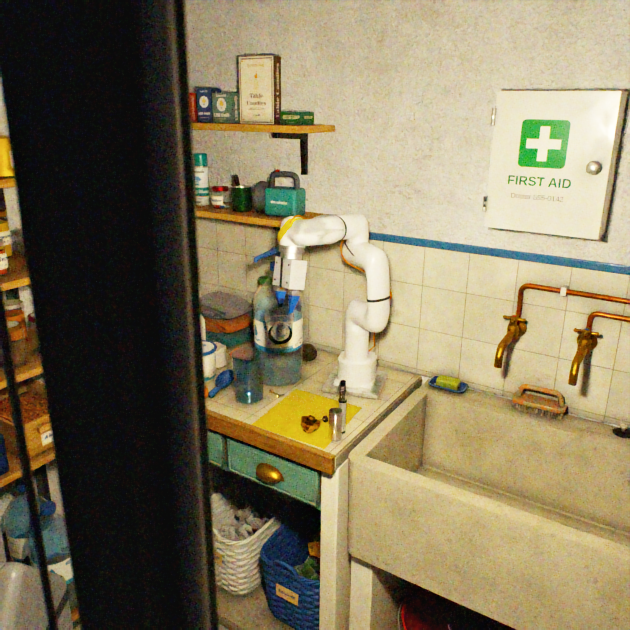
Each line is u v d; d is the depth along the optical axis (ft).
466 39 5.630
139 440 0.952
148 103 0.807
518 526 4.422
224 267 8.026
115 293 0.858
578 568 4.251
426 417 6.456
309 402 6.137
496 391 6.357
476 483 6.315
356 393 6.270
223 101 6.754
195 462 0.994
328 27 6.350
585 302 5.630
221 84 7.313
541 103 4.996
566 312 5.749
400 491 4.933
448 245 6.213
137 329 0.907
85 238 0.837
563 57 5.230
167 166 0.833
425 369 6.756
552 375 5.984
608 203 5.214
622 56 4.991
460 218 6.117
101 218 0.817
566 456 5.719
